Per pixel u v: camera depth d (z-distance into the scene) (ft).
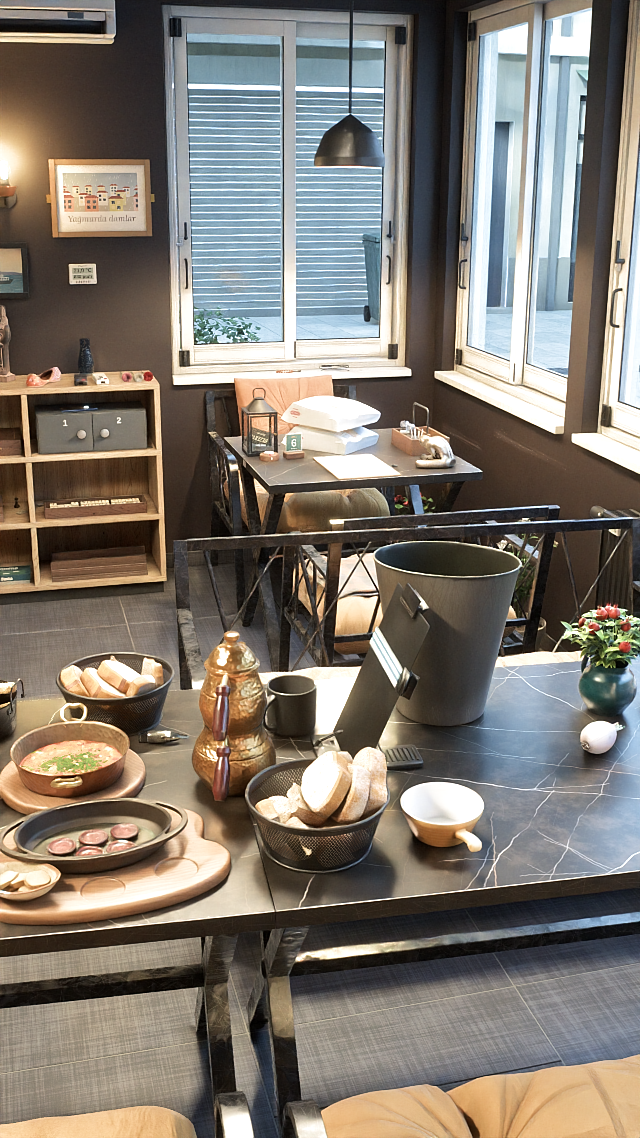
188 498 17.078
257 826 5.605
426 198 16.564
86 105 15.033
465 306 16.589
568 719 7.082
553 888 5.468
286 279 16.644
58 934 5.049
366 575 12.073
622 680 6.996
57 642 14.547
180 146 15.700
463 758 6.603
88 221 15.465
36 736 6.431
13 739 6.786
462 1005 8.195
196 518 17.207
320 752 6.594
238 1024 7.998
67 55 14.783
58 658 14.067
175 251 16.107
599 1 11.810
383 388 17.307
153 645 14.477
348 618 11.234
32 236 15.379
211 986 6.643
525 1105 5.269
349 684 7.556
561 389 14.179
